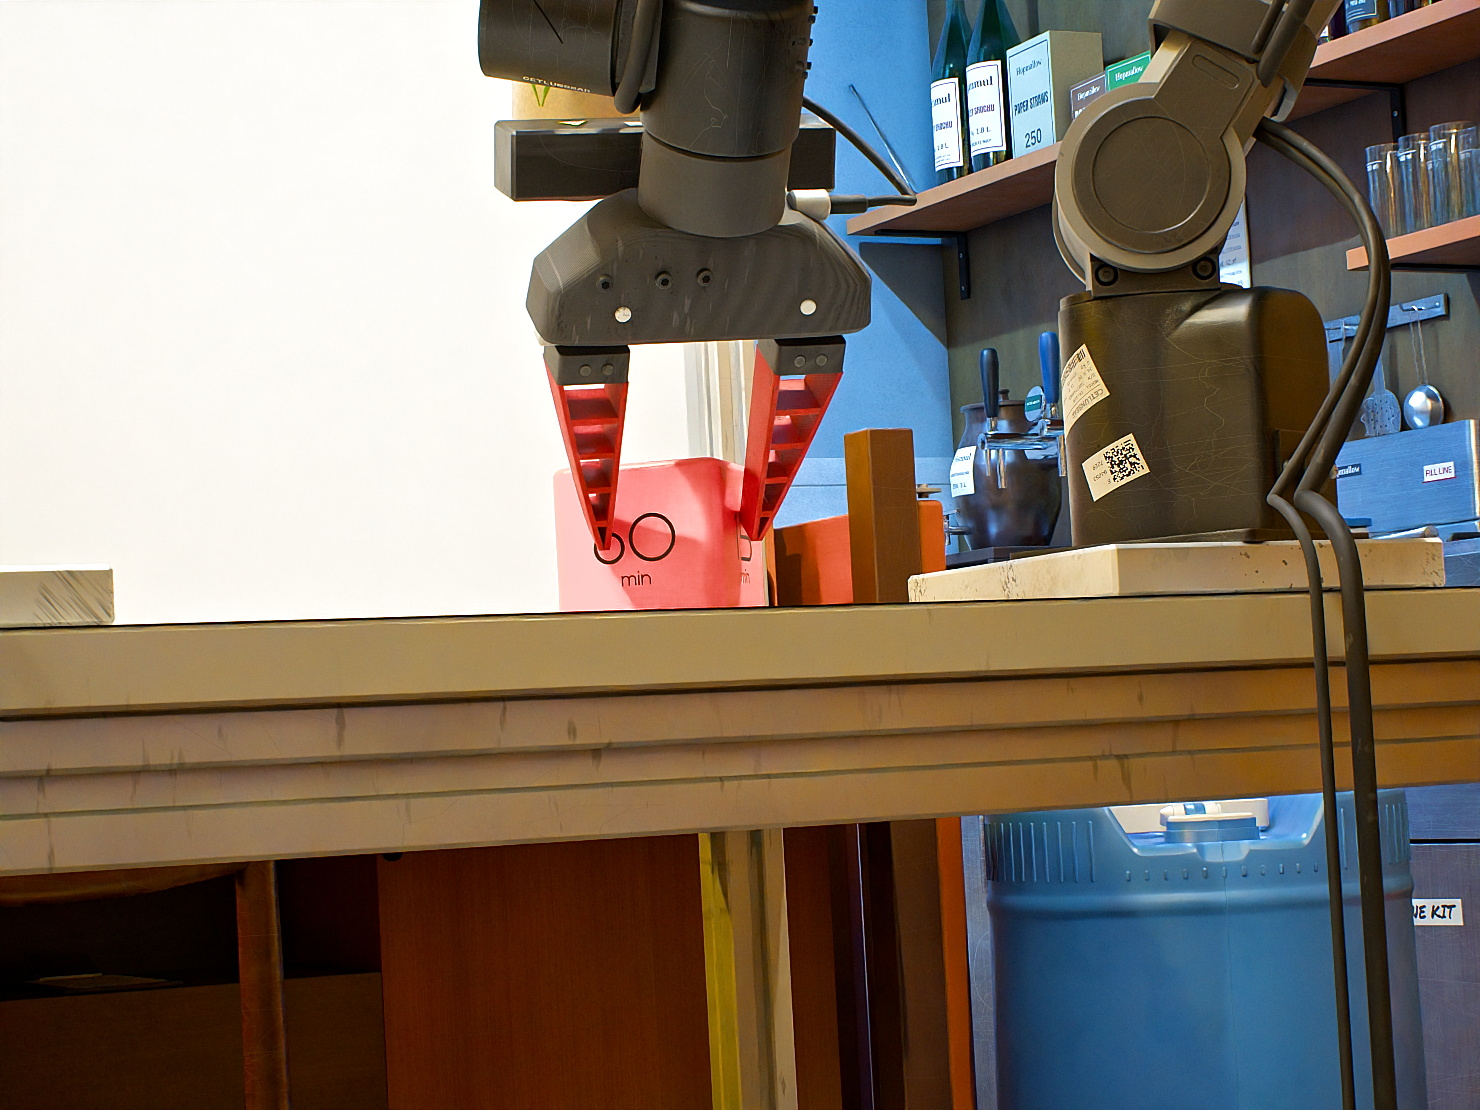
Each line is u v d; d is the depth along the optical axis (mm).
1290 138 1047
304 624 863
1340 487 4377
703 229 1115
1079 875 2549
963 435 5436
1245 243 5060
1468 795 3687
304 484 1988
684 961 2689
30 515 1910
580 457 1167
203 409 1964
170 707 845
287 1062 2163
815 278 1145
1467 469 4138
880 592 2681
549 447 2064
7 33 1929
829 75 5842
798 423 1199
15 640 827
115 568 1931
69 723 841
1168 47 1055
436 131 2048
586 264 1121
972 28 5804
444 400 2035
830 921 2753
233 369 1974
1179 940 2509
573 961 2644
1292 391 1046
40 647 830
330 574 1991
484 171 2061
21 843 833
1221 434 1038
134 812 847
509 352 2058
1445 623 1033
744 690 931
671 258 1124
